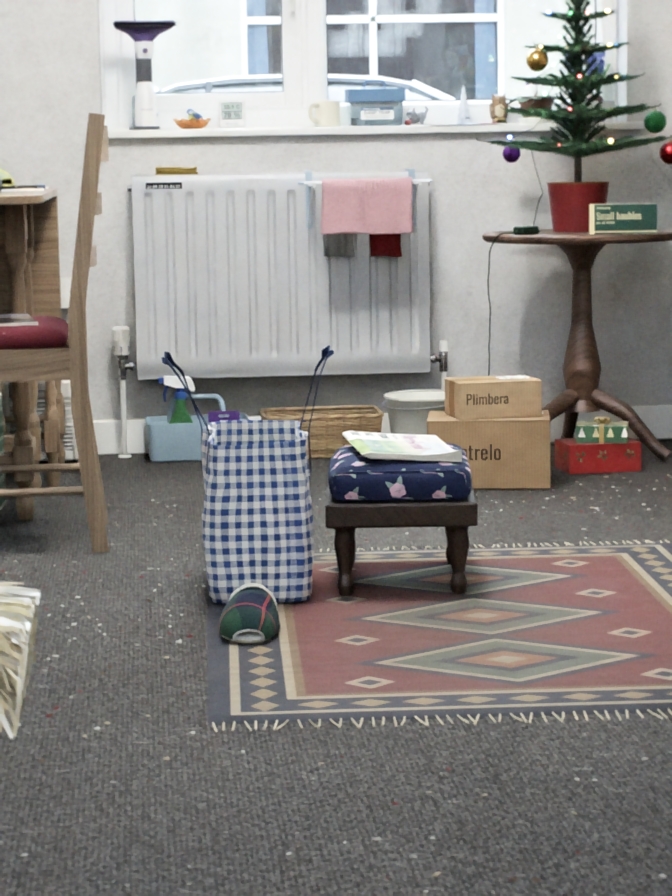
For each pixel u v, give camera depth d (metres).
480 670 3.540
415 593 4.163
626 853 2.630
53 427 5.570
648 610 3.976
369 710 3.299
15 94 6.076
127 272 6.163
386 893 2.502
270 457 4.040
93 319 6.171
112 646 3.782
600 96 6.261
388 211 5.897
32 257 5.392
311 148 6.164
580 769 2.987
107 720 3.288
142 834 2.735
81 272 4.604
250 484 4.043
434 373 6.273
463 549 4.131
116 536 4.872
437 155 6.197
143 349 6.084
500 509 5.147
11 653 0.981
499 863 2.600
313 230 6.093
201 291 6.077
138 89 6.105
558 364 6.300
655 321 6.309
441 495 4.110
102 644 3.799
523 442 5.427
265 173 6.060
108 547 4.681
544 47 5.811
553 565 4.419
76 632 3.899
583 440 5.698
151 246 6.061
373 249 6.009
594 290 6.283
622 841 2.675
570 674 3.503
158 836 2.726
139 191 6.029
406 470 4.111
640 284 6.292
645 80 6.221
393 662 3.606
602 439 5.690
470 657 3.632
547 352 6.293
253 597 3.811
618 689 3.402
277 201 6.065
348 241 6.046
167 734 3.203
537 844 2.669
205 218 6.053
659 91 6.228
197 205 6.047
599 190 5.854
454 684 3.451
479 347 6.275
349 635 3.812
